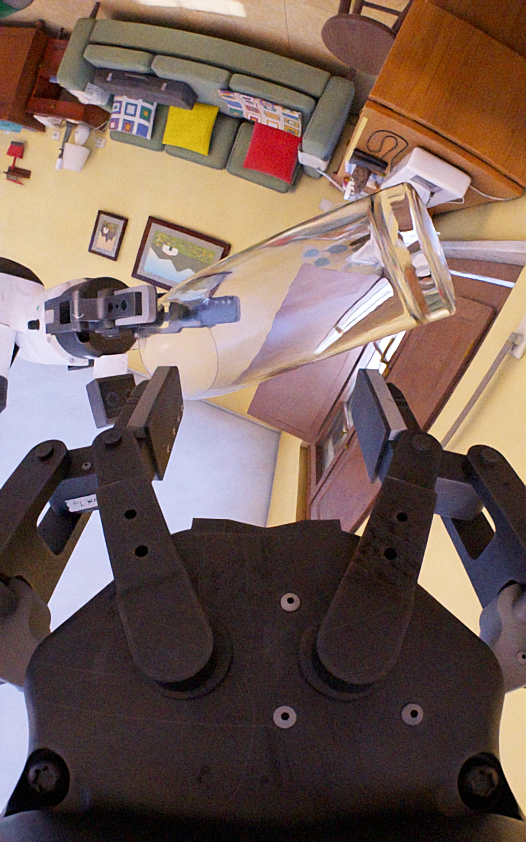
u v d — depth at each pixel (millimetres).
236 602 56
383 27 640
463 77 554
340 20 663
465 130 610
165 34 1375
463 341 871
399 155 841
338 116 1529
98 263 2790
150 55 1424
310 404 2006
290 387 1991
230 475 2504
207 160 2159
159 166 2414
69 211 2604
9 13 597
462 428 677
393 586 52
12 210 2612
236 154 2115
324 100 1494
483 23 504
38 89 1896
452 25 500
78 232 2681
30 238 2722
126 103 1847
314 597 57
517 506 70
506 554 66
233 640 50
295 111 1539
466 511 88
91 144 2347
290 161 1997
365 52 781
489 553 73
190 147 2045
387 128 701
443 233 1153
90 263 2794
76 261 2794
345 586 50
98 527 1677
